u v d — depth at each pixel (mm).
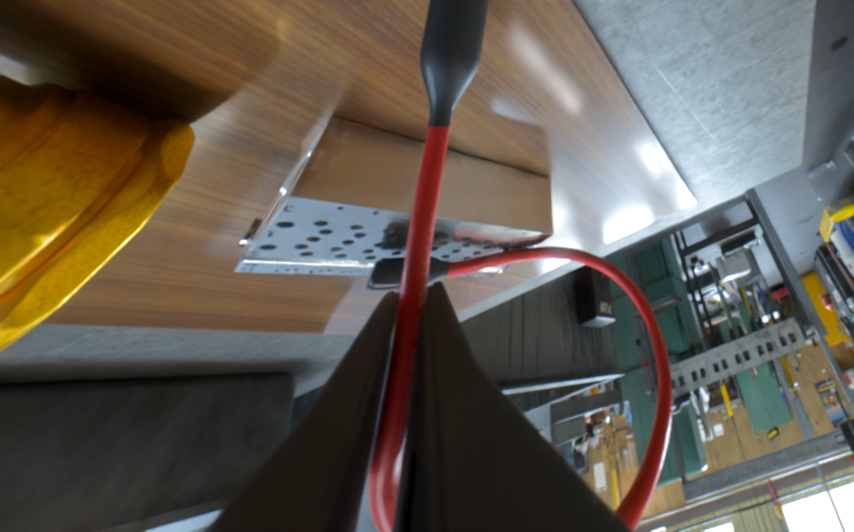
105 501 168
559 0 97
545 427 1245
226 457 207
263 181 114
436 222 111
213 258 135
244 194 116
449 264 123
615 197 193
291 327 197
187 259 131
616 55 122
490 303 271
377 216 100
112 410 182
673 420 2064
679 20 118
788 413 6569
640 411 2261
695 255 2836
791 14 131
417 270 55
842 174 3446
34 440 160
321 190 90
